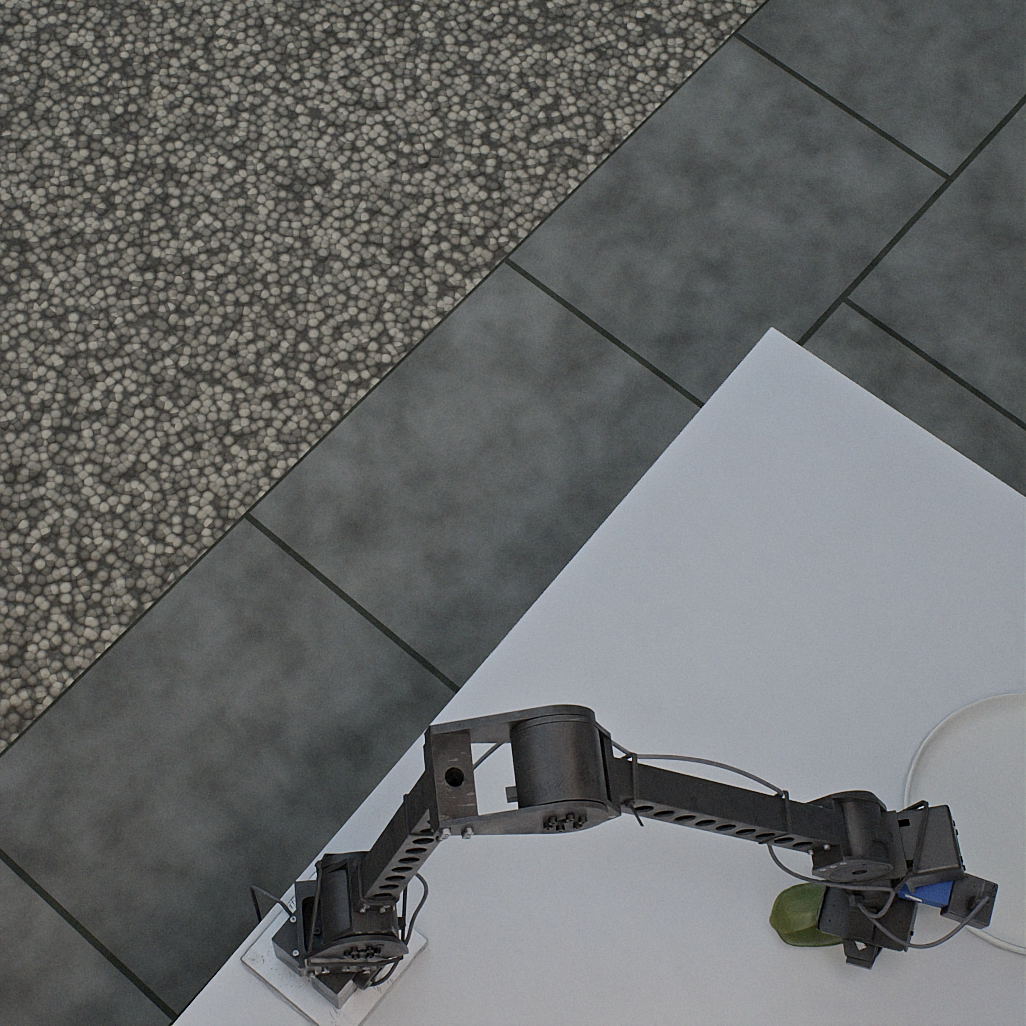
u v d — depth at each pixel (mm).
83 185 3465
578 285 3386
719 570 2319
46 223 3431
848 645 2280
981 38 3618
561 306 3368
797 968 2121
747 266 3405
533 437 3260
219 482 3220
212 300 3367
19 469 3228
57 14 3625
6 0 3637
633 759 1707
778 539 2336
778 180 3481
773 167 3493
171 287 3378
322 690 3069
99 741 3031
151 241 3417
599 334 3345
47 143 3502
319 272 3393
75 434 3256
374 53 3592
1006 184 3481
